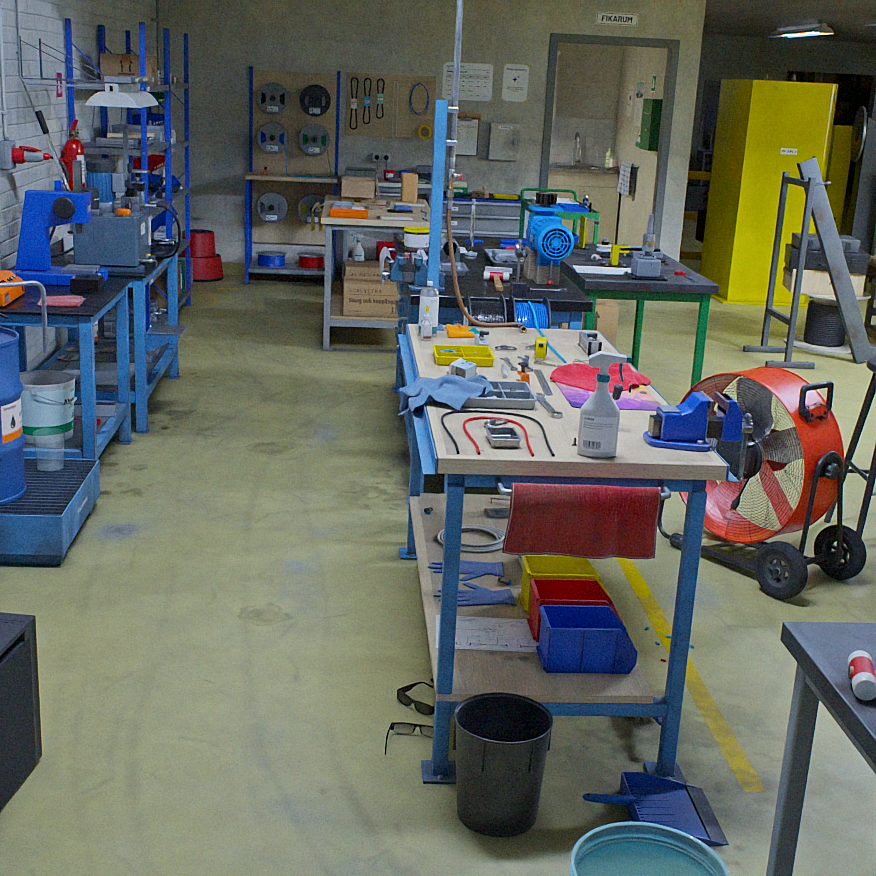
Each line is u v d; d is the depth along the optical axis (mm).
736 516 4804
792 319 7960
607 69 12890
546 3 10138
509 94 10327
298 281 10442
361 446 5890
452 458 2855
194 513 4895
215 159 10320
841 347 8744
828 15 13297
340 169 10413
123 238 5709
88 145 7155
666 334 8970
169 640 3803
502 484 2863
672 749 3154
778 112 10029
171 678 3567
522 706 3015
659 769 3176
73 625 3871
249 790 3033
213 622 3941
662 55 11214
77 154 6781
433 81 10243
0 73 5587
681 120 10487
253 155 10293
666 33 10271
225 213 10454
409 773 3142
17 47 5859
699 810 3033
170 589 4173
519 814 2884
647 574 4510
